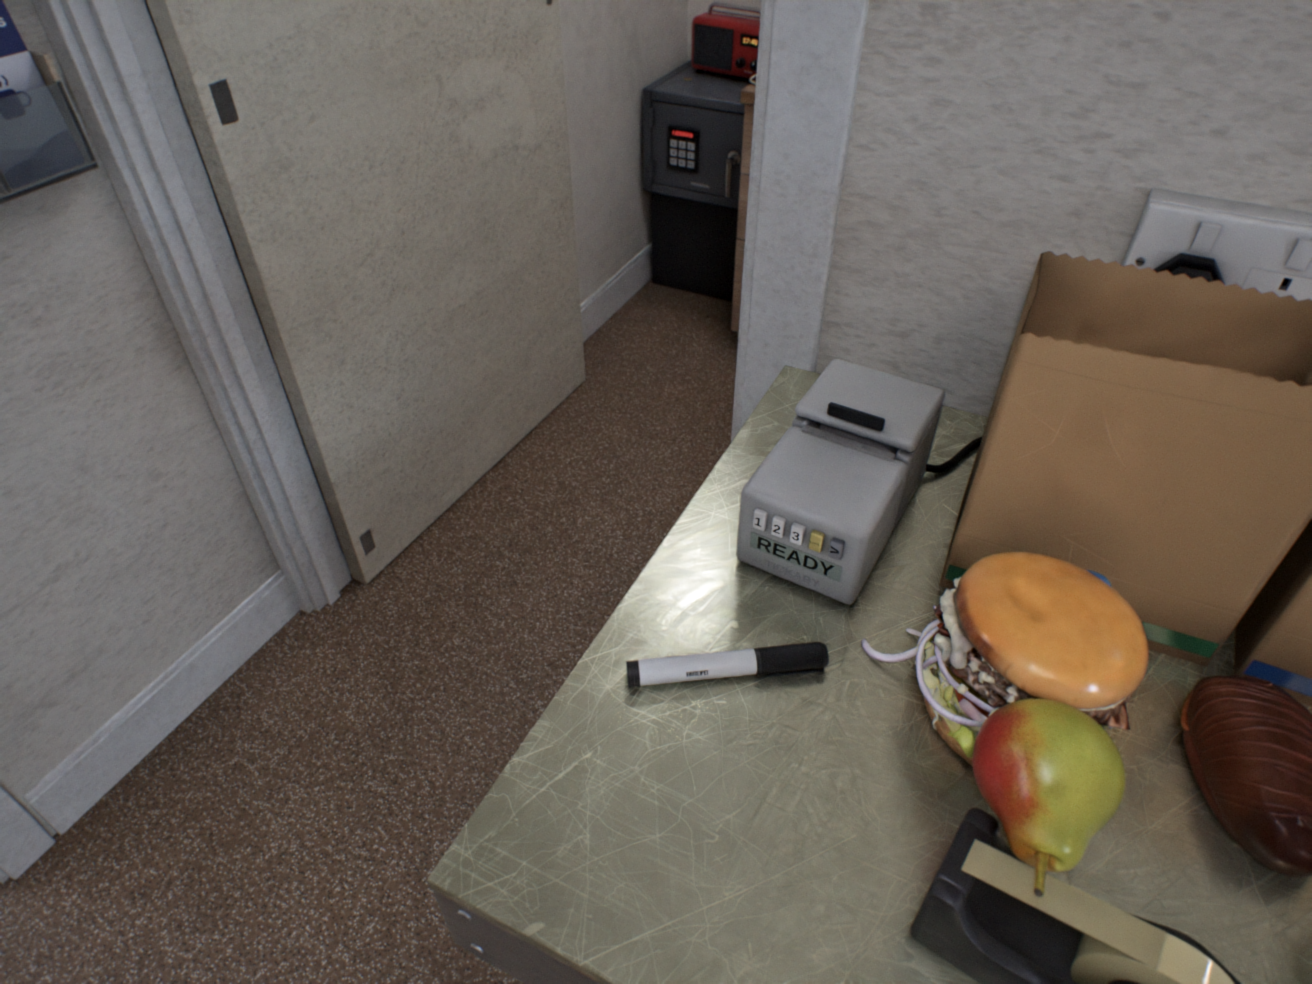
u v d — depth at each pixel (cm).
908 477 63.4
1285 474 47.3
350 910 132.4
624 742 53.2
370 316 158.5
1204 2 55.4
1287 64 55.4
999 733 43.0
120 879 136.1
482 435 203.9
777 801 50.2
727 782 51.1
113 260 122.2
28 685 129.7
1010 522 57.0
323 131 136.3
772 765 52.0
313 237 141.1
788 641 59.1
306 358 148.0
